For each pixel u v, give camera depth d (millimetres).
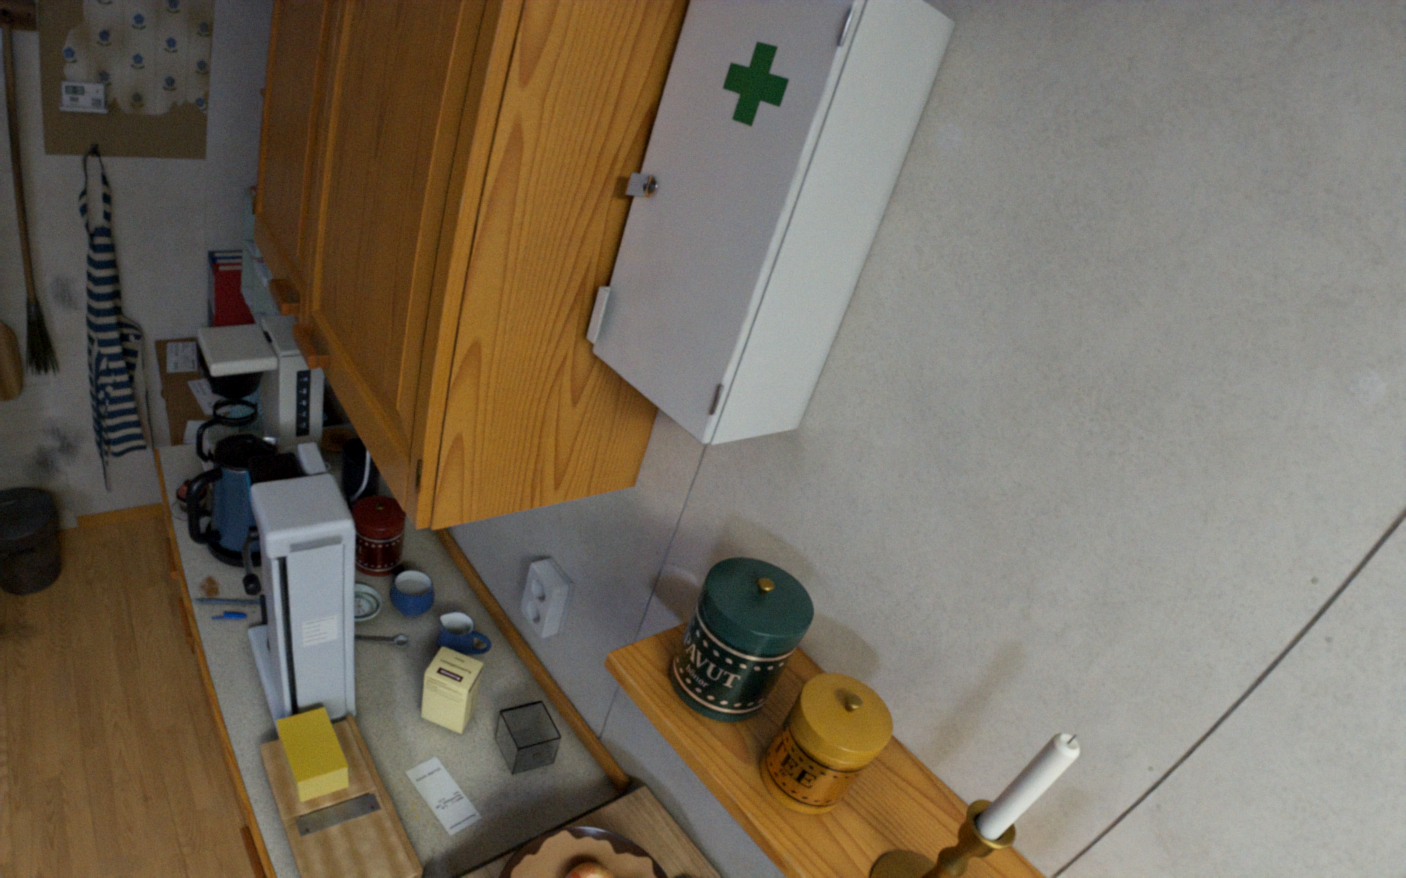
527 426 787
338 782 890
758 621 612
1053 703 572
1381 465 375
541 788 1058
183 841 1483
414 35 639
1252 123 405
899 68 542
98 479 2153
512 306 686
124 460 2188
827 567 750
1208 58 417
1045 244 534
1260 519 437
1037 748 585
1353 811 396
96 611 1935
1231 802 460
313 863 800
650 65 626
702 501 882
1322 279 389
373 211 760
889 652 701
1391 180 350
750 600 632
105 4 1497
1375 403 375
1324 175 378
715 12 573
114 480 2196
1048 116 513
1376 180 357
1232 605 455
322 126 898
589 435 861
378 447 822
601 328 750
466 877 823
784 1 519
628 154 670
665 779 1022
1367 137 356
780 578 673
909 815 615
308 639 901
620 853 850
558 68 572
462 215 598
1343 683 400
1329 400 396
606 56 593
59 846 1351
